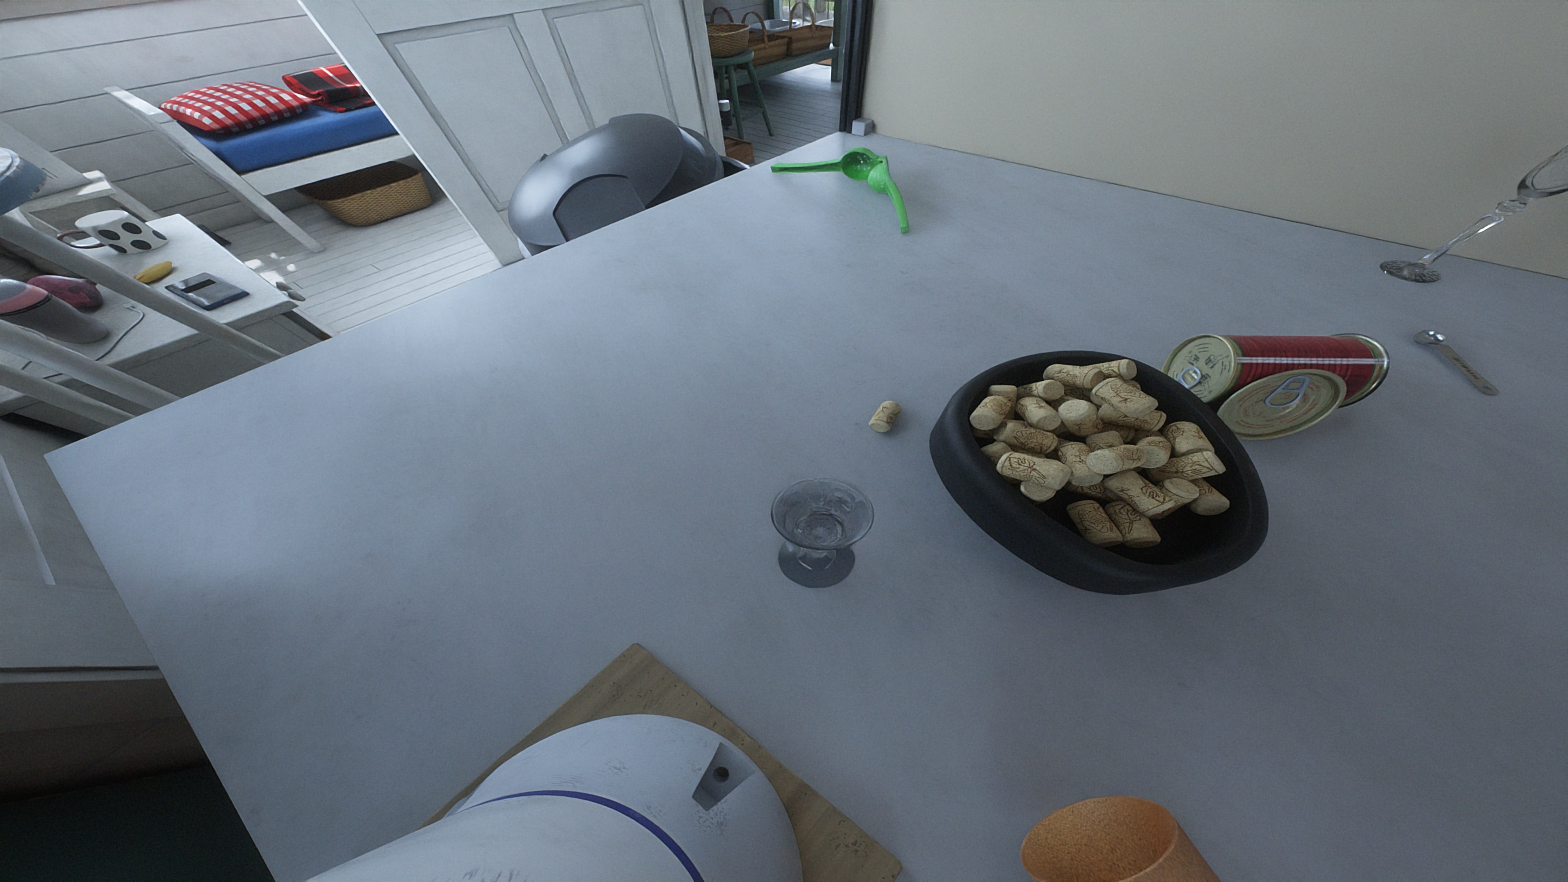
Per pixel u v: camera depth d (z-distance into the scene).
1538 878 0.247
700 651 0.328
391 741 0.298
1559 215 0.542
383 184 2.265
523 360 0.525
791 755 0.289
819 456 0.432
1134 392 0.324
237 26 1.806
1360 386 0.392
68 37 1.592
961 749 0.288
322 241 2.036
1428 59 0.510
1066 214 0.705
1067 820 0.263
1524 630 0.324
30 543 0.552
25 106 1.621
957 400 0.354
